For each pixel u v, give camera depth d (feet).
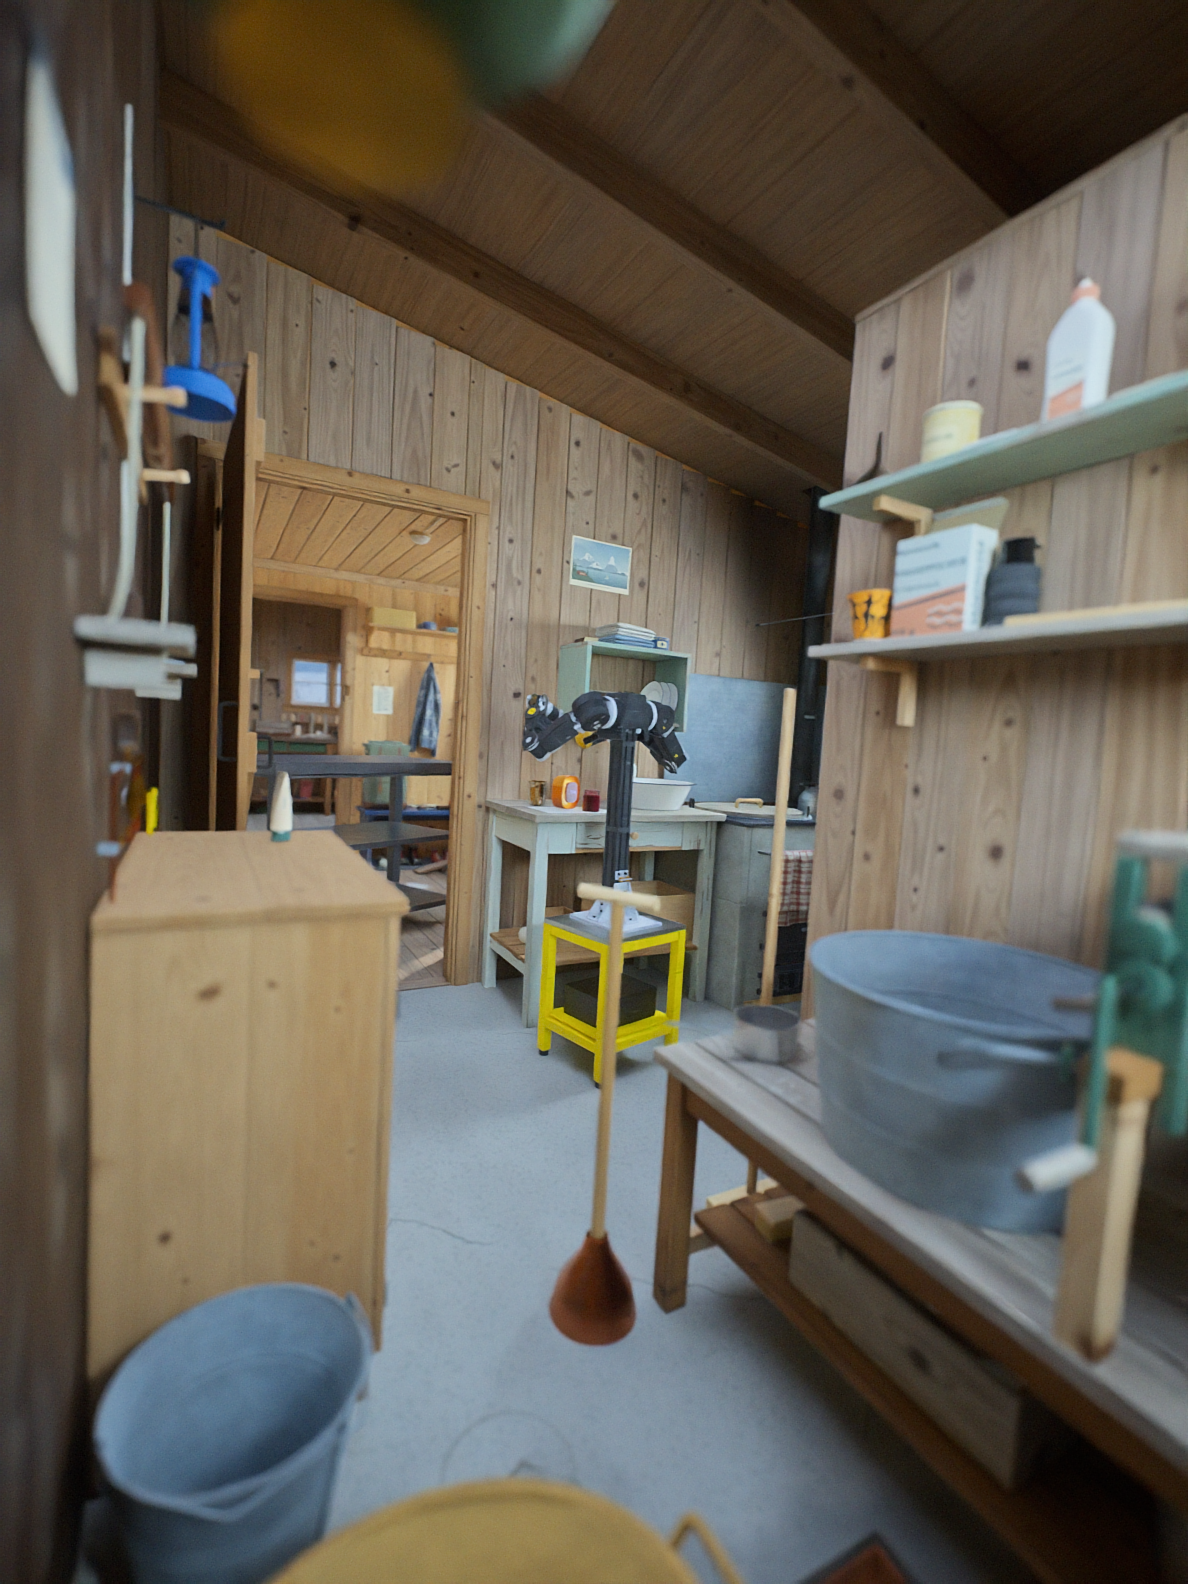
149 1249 3.276
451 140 0.949
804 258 6.700
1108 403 3.276
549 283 7.743
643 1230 5.275
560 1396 3.915
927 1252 2.841
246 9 0.789
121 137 3.684
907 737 4.865
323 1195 3.628
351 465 8.828
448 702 19.209
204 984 3.284
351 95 0.889
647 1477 3.512
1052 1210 2.951
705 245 6.461
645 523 10.850
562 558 10.285
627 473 10.633
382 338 8.861
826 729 5.505
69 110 2.321
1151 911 2.376
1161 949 2.311
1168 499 3.572
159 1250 3.296
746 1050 4.483
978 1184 2.971
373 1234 3.770
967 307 4.536
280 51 0.836
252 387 5.632
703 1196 5.710
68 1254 2.718
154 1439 3.089
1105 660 3.807
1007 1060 2.846
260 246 8.122
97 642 2.822
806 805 11.339
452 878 9.996
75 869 2.710
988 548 4.120
